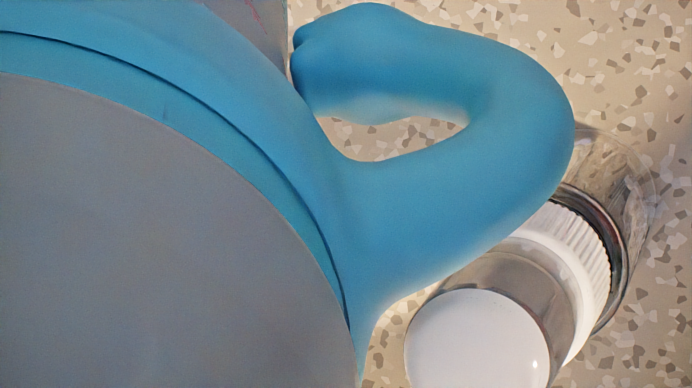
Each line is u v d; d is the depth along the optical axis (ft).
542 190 0.452
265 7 0.588
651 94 0.864
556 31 0.876
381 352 0.959
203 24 0.405
